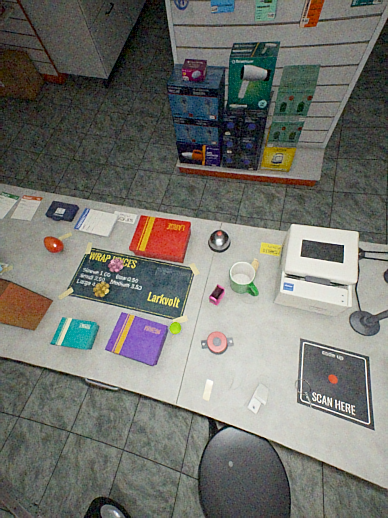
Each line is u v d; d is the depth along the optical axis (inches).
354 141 89.45
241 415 28.83
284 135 72.52
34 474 60.67
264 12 56.87
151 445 59.78
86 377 32.30
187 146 82.91
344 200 80.59
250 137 74.61
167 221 37.73
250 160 81.46
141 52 124.64
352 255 28.68
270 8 56.15
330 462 26.74
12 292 30.87
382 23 59.37
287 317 32.52
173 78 69.65
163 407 62.38
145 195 90.66
